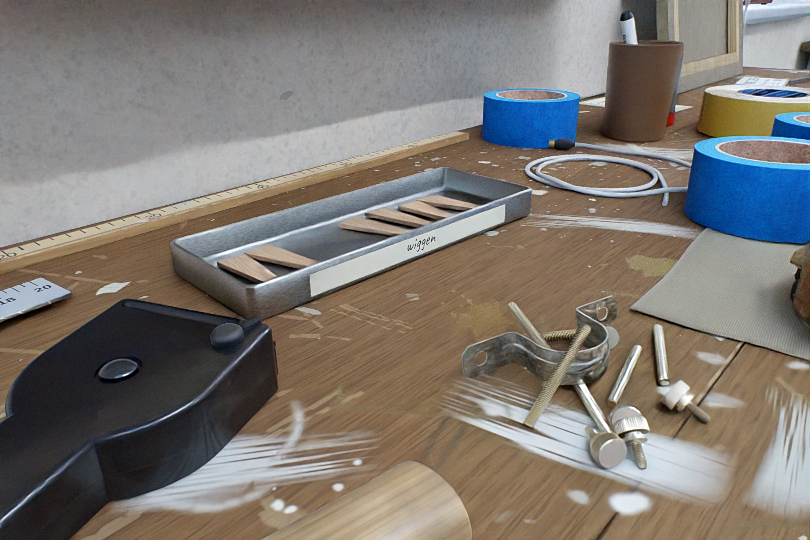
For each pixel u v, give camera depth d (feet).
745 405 0.836
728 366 0.929
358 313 1.089
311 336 1.017
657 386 0.879
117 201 1.589
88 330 0.837
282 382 0.897
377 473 0.724
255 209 1.628
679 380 0.820
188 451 0.710
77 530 0.644
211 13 1.640
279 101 1.878
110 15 1.456
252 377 0.803
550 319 1.063
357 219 1.474
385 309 1.102
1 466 0.618
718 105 2.322
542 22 2.842
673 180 1.842
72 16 1.397
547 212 1.583
